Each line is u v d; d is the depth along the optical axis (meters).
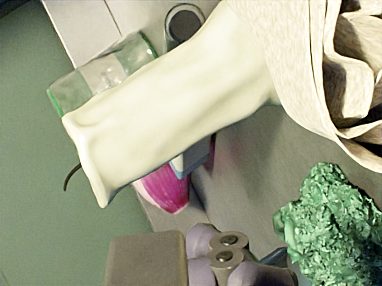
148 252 0.112
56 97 0.570
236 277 0.163
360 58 0.198
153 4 0.515
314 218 0.311
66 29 0.675
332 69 0.206
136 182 0.667
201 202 0.721
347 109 0.190
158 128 0.318
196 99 0.319
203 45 0.325
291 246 0.331
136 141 0.316
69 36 0.676
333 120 0.216
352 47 0.195
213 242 0.191
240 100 0.331
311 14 0.186
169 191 0.621
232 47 0.322
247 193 0.523
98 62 0.584
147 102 0.318
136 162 0.318
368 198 0.319
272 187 0.454
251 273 0.162
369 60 0.196
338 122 0.219
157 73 0.324
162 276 0.104
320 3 0.178
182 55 0.328
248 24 0.243
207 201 0.688
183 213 0.717
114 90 0.328
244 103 0.332
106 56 0.587
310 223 0.312
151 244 0.114
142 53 0.583
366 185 0.314
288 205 0.327
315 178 0.325
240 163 0.501
